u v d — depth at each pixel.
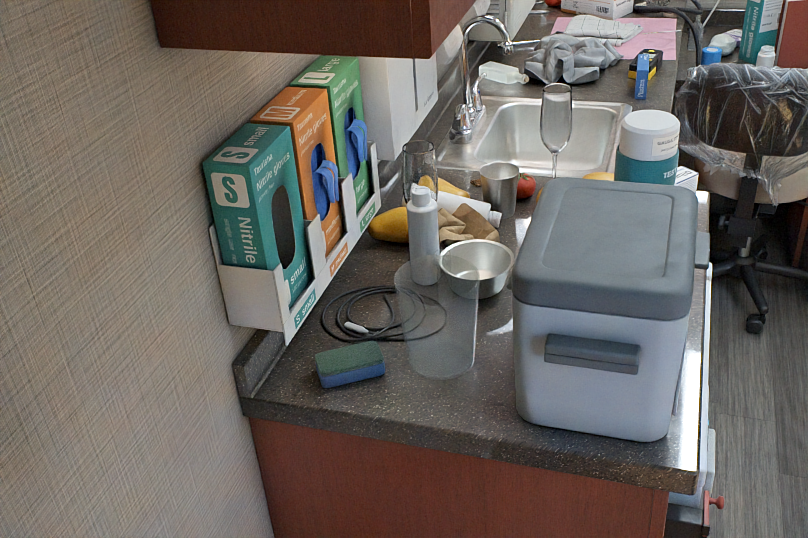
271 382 1.255
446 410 1.180
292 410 1.217
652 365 1.027
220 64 1.089
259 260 1.111
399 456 1.218
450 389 1.215
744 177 2.489
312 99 1.205
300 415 1.217
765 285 2.932
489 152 1.954
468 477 1.199
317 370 1.251
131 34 0.909
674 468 1.066
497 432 1.138
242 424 1.261
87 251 0.879
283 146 1.120
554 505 1.177
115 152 0.905
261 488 1.350
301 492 1.330
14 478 0.815
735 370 2.579
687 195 1.158
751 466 2.260
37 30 0.779
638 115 1.392
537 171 1.752
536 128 2.078
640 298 0.981
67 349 0.866
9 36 0.748
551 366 1.075
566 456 1.105
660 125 1.354
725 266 2.834
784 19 2.500
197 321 1.104
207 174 1.061
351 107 1.365
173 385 1.066
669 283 0.989
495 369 1.246
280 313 1.141
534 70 2.191
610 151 1.811
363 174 1.422
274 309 1.141
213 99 1.081
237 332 1.213
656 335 1.001
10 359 0.792
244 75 1.151
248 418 1.277
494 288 1.382
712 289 2.933
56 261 0.836
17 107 0.766
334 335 1.334
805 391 2.484
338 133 1.297
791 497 2.167
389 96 1.380
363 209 1.406
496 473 1.178
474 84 1.965
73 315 0.869
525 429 1.139
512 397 1.193
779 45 2.543
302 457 1.284
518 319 1.058
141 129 0.944
